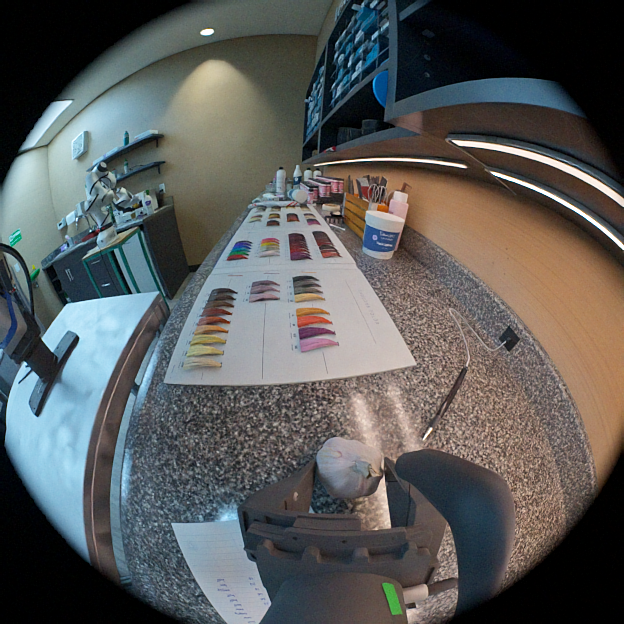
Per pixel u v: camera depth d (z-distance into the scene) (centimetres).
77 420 8.8
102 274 124.8
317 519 5.3
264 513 5.5
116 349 18.7
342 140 59.3
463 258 35.7
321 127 60.1
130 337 21.0
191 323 26.0
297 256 42.0
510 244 22.3
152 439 12.9
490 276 28.7
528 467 8.6
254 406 18.3
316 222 66.7
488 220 26.2
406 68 6.6
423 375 22.1
